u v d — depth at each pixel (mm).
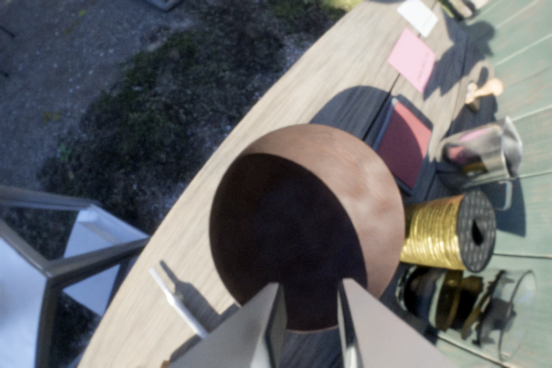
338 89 259
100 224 763
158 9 1057
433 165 285
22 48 779
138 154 961
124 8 1000
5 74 720
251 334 60
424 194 274
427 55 317
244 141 224
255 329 62
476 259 156
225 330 62
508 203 201
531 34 294
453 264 167
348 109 258
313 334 218
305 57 254
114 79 961
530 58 289
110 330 168
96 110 924
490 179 216
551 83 221
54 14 855
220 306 200
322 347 219
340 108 256
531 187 218
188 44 1074
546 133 216
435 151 289
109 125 931
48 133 838
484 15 573
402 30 313
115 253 476
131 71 988
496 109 357
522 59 315
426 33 330
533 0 295
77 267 306
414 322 252
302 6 1299
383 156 247
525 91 286
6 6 691
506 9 430
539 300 137
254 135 227
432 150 288
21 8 753
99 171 902
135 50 1004
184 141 1030
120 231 784
